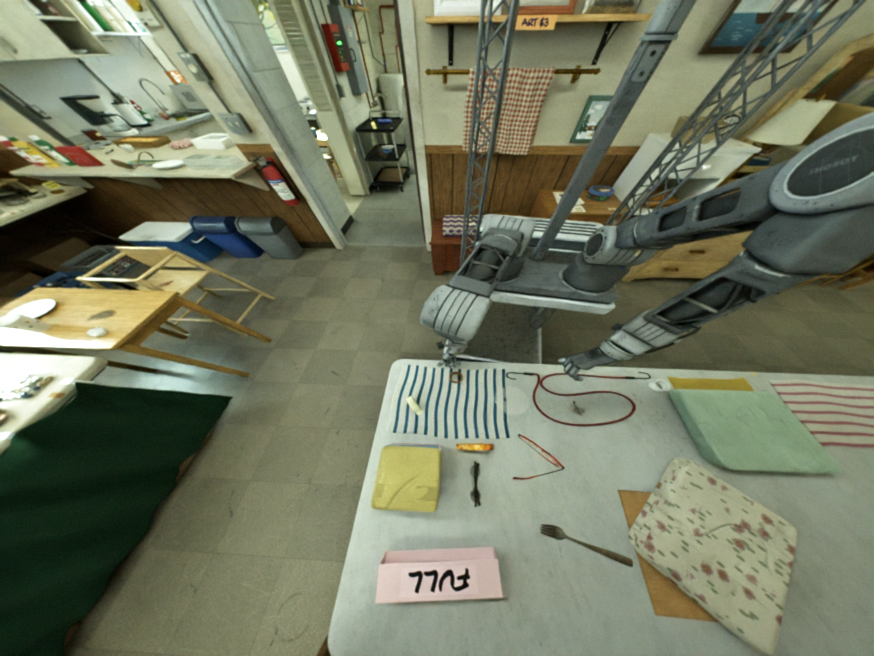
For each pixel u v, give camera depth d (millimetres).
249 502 1085
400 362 811
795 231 233
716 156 1172
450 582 447
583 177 522
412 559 502
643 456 625
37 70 2025
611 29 1015
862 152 187
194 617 869
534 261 739
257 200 1910
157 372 1516
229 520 1045
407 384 758
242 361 1565
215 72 1199
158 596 902
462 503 563
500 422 681
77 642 834
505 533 529
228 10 1208
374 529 534
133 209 2052
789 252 236
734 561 468
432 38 1061
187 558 968
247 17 1314
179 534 1016
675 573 458
